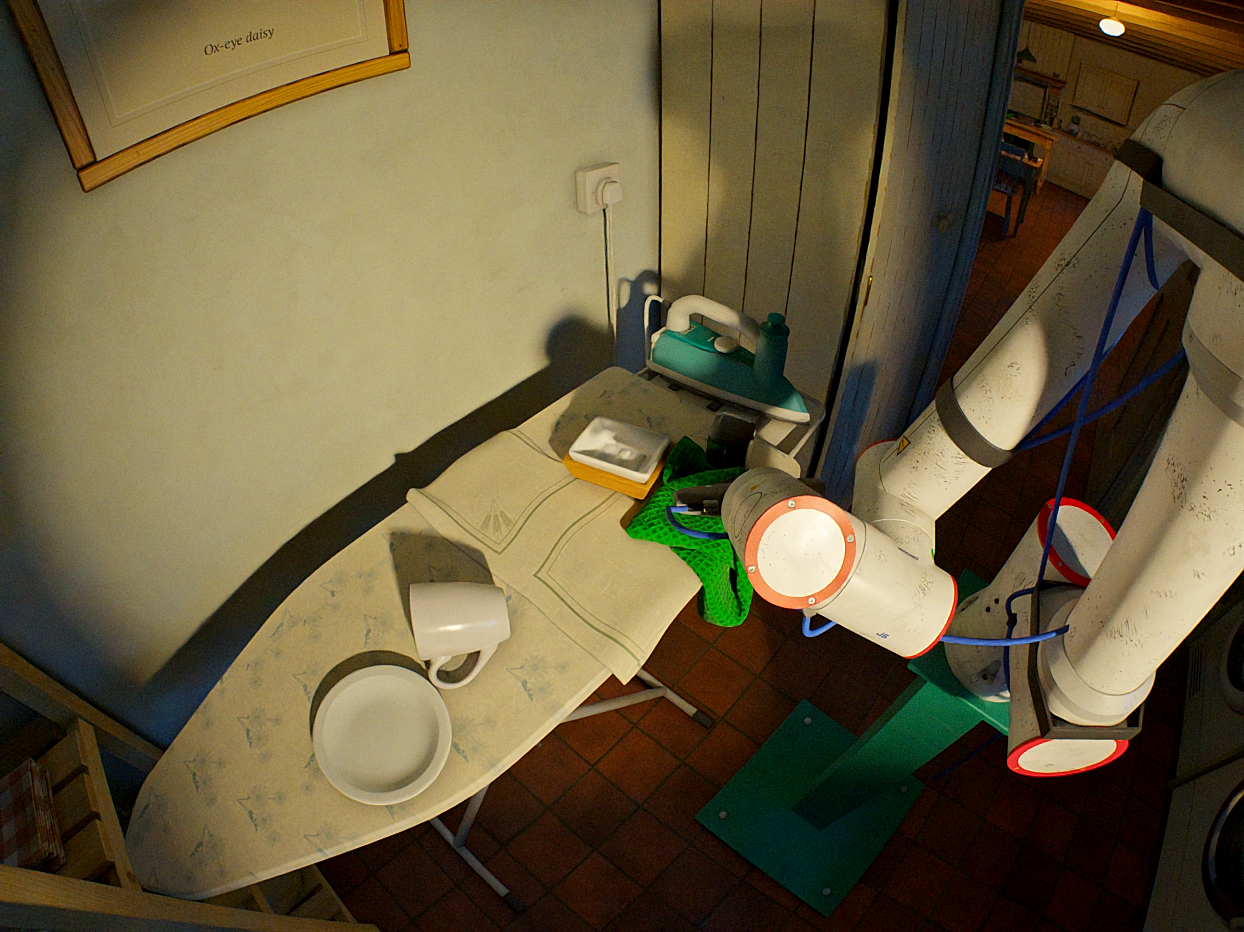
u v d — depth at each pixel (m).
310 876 0.912
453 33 0.627
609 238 1.116
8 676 0.414
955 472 0.397
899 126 0.731
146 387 0.545
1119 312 0.259
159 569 0.651
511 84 0.753
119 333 0.484
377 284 0.778
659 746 1.340
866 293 0.938
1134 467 1.428
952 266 1.578
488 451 0.833
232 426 0.683
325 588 0.660
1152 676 0.285
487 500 0.765
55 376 0.428
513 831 1.168
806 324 1.072
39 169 0.319
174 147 0.423
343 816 0.452
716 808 1.200
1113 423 1.842
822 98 0.767
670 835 1.164
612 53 0.852
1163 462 0.217
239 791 0.450
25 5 0.226
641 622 0.629
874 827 1.117
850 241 0.901
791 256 1.006
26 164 0.305
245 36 0.417
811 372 1.129
